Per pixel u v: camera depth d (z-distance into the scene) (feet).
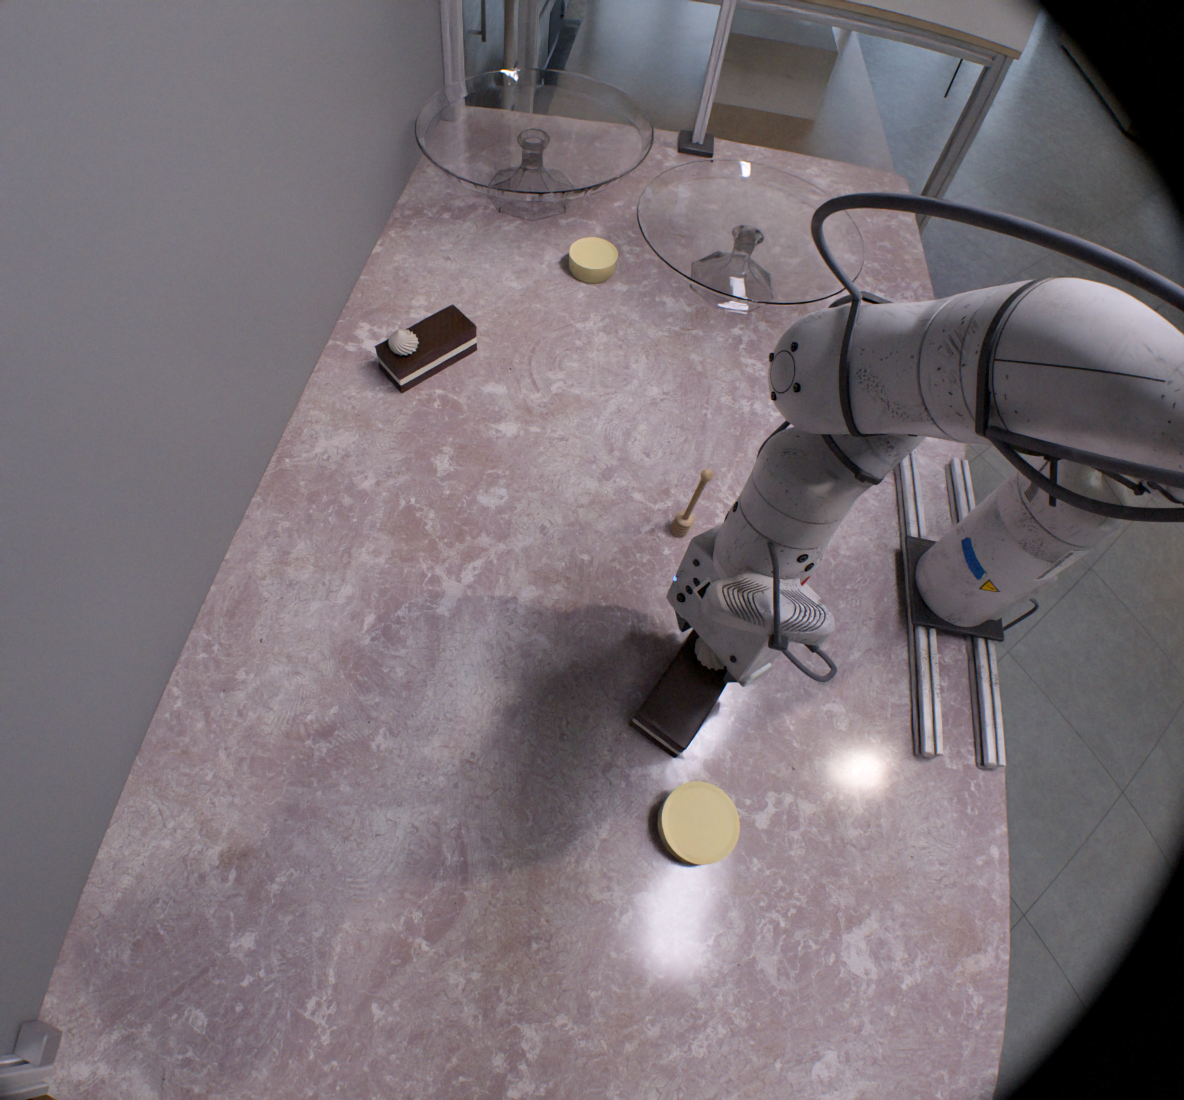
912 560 2.204
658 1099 1.542
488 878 1.818
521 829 1.882
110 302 1.512
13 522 1.351
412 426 2.596
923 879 1.788
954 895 1.761
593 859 1.841
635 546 2.332
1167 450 0.557
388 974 1.696
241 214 1.978
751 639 1.668
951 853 1.819
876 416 1.038
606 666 2.119
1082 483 1.517
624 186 3.373
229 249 1.959
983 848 1.821
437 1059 1.595
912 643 2.123
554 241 3.145
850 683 2.084
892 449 1.255
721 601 1.469
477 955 1.721
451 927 1.756
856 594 2.238
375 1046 1.609
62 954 1.689
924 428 0.979
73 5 1.151
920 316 0.942
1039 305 0.725
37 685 1.502
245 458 2.327
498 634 2.172
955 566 1.957
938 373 0.879
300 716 2.041
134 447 1.719
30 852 1.540
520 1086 1.564
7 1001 1.471
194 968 1.690
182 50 1.521
